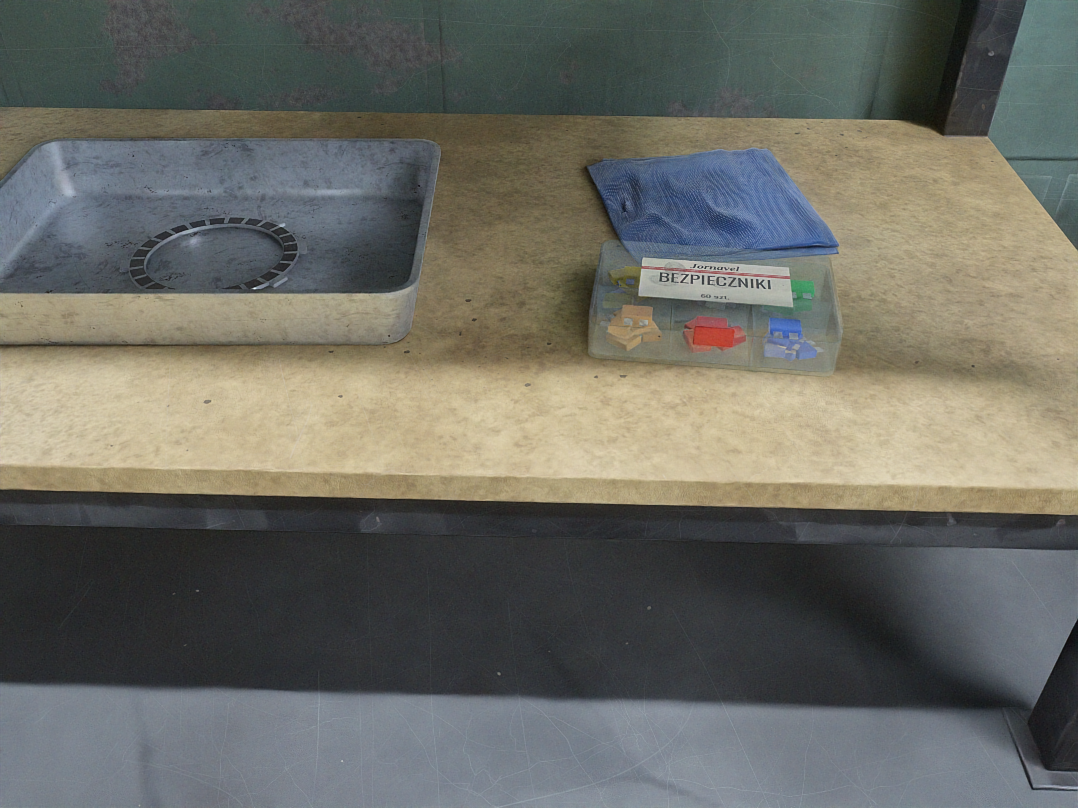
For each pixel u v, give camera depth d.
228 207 0.789
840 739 0.715
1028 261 0.728
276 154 0.787
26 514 0.579
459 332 0.654
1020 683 0.753
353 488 0.555
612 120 0.930
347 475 0.549
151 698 0.741
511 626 0.794
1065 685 0.666
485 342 0.645
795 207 0.769
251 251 0.735
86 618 0.800
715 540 0.574
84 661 0.767
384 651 0.775
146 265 0.718
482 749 0.708
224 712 0.731
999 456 0.558
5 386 0.607
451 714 0.730
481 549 0.860
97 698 0.740
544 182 0.828
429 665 0.765
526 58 0.936
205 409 0.590
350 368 0.622
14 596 0.817
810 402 0.596
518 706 0.736
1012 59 0.922
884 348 0.641
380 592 0.822
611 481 0.546
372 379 0.613
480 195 0.809
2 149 0.876
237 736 0.716
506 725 0.723
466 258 0.729
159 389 0.605
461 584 0.829
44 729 0.720
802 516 0.561
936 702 0.740
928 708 0.736
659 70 0.939
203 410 0.589
